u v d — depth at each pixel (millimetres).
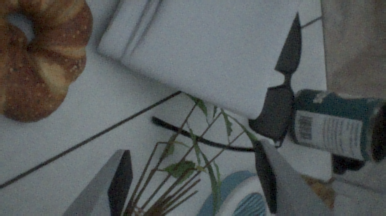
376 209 559
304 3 507
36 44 260
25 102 244
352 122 456
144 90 350
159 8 295
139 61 298
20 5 241
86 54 306
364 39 1230
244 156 467
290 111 423
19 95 240
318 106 490
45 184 298
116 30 295
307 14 516
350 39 1163
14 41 251
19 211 287
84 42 273
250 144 471
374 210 558
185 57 302
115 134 336
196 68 305
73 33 263
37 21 258
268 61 310
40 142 291
